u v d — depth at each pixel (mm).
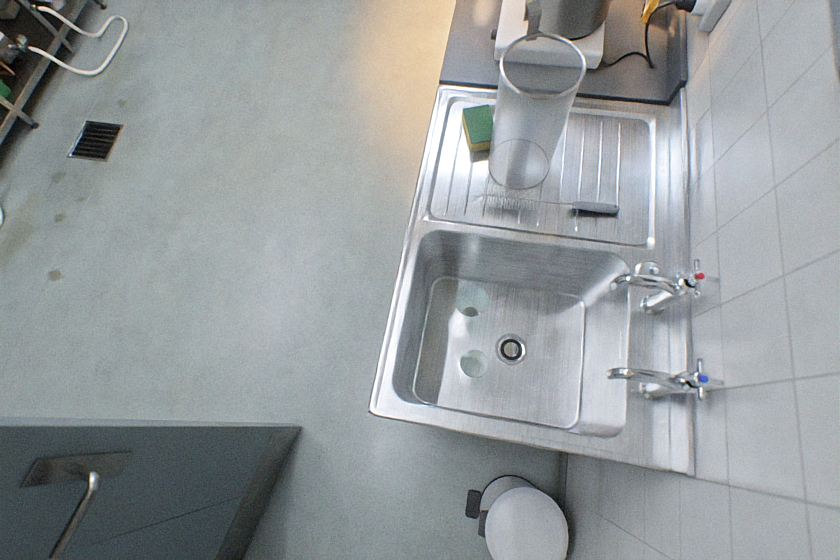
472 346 1174
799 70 628
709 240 806
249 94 2327
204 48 2463
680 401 793
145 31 2539
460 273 1208
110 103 2365
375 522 1593
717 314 743
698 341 791
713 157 837
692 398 775
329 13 2498
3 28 2410
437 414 849
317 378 1786
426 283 1152
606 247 947
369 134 2190
